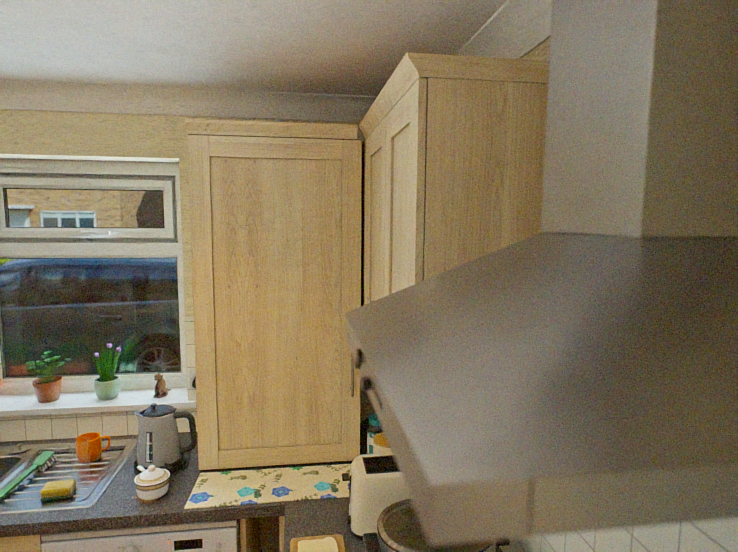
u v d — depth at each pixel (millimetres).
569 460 345
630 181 546
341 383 1857
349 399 1861
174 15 1232
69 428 2077
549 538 1129
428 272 1031
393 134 1240
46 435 2067
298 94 1973
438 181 1012
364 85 1861
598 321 440
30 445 2004
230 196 1720
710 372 412
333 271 1803
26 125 1926
